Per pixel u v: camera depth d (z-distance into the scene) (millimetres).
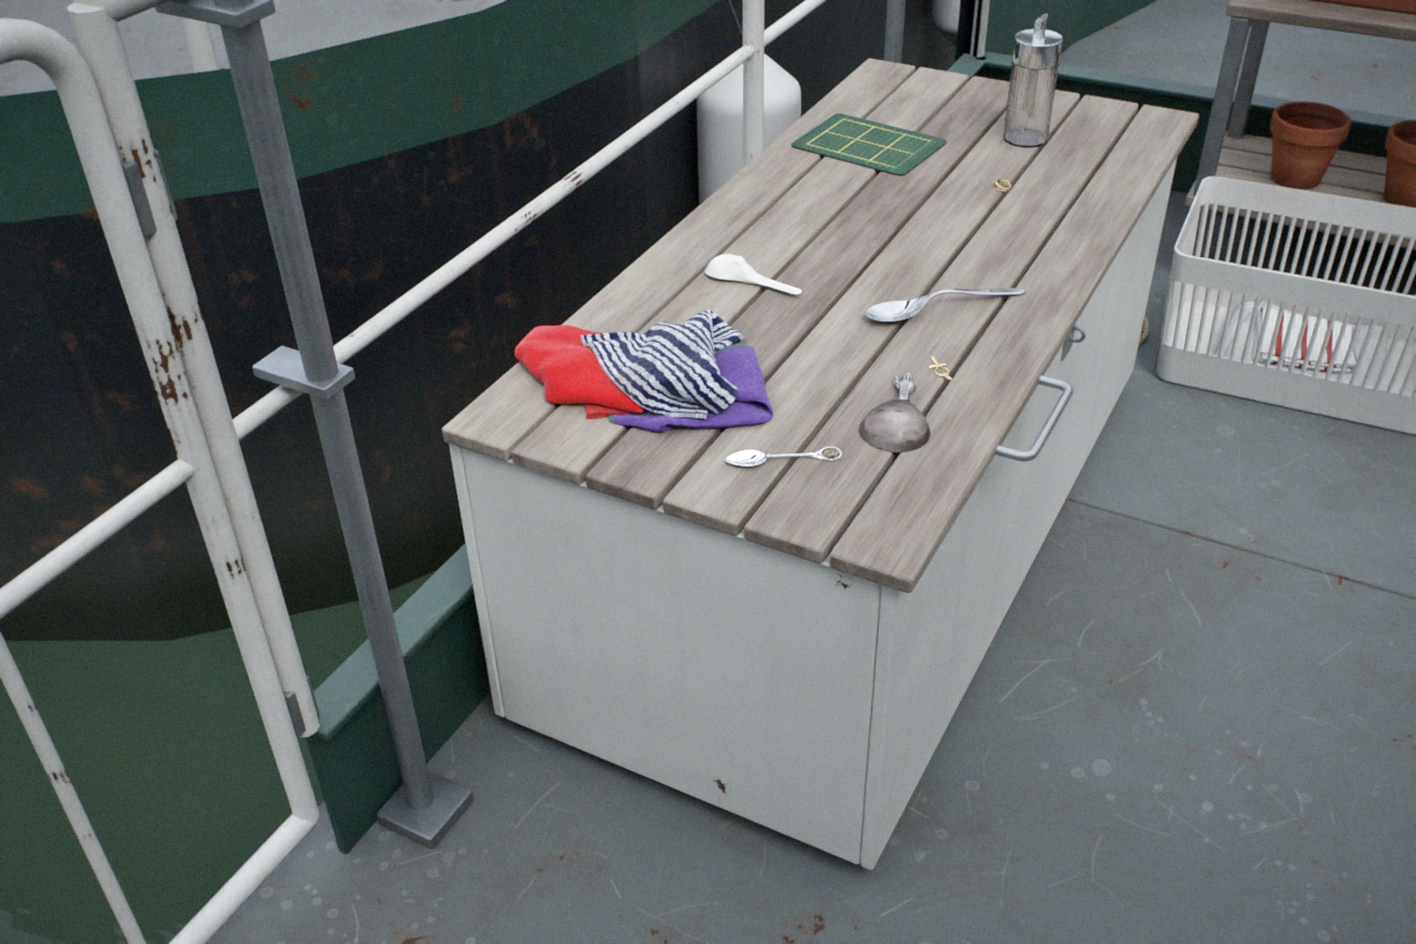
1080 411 1874
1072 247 1667
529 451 1362
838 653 1314
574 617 1485
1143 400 2225
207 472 1176
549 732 1638
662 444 1367
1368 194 2431
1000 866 1522
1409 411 2110
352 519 1310
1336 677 1736
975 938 1452
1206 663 1760
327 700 1454
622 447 1364
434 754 1664
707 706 1460
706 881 1515
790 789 1472
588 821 1583
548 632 1524
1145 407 2210
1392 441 2124
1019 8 3060
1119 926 1460
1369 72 3279
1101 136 1916
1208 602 1849
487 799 1611
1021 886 1501
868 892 1499
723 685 1427
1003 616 1780
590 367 1428
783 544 1252
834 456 1341
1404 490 2029
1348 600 1846
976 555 1509
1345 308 2053
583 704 1570
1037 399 1572
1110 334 1919
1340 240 2631
